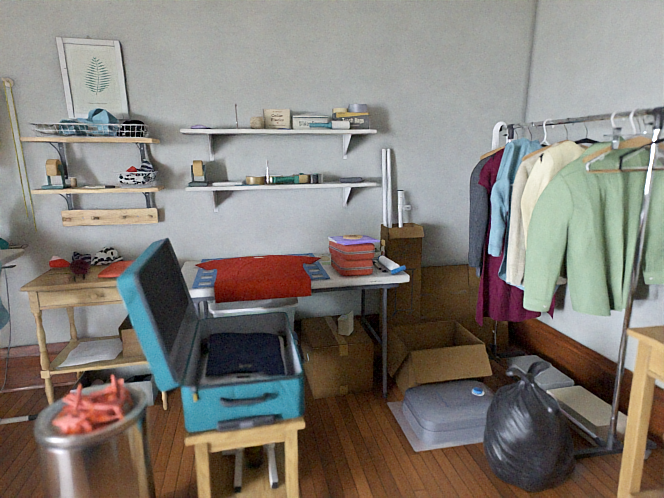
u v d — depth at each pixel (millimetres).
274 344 1874
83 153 2461
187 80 2485
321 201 2789
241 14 2470
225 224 2699
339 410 2376
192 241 2681
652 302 2115
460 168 2932
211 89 2520
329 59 2614
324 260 2625
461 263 3088
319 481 1875
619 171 1742
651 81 2069
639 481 1637
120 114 2439
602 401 2268
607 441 1945
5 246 2383
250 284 2132
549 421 1745
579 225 1811
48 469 1265
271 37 2525
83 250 2569
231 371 1621
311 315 2944
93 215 2495
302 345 2830
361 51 2641
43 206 2479
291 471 1589
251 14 2480
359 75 2669
